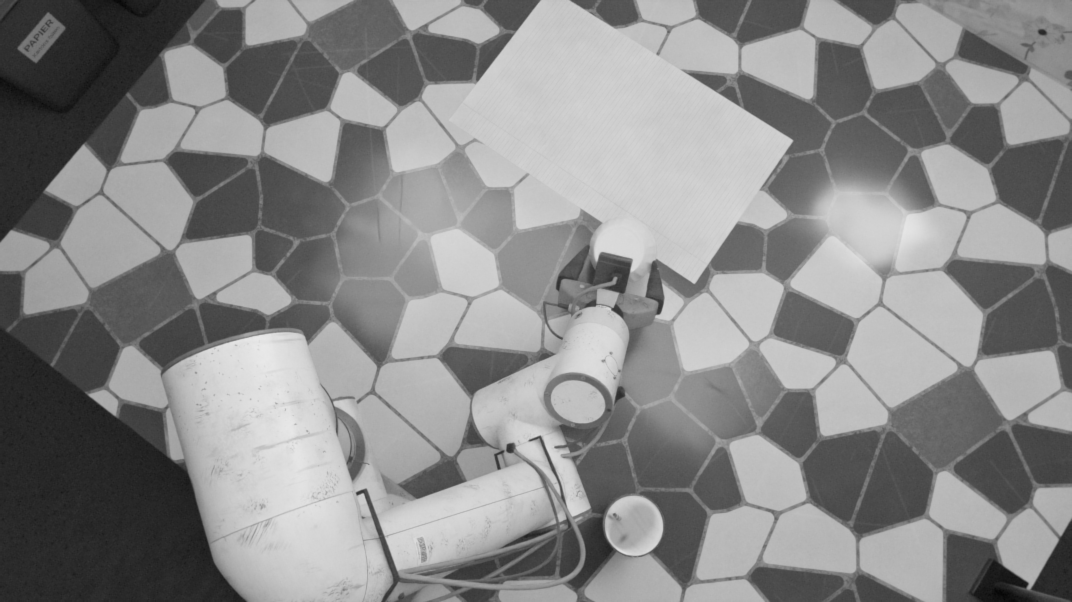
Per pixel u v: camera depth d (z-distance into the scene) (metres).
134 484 2.134
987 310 1.253
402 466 1.233
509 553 0.786
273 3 1.389
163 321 1.287
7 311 1.298
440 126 1.337
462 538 0.761
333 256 1.300
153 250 1.310
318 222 1.311
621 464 1.224
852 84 1.330
